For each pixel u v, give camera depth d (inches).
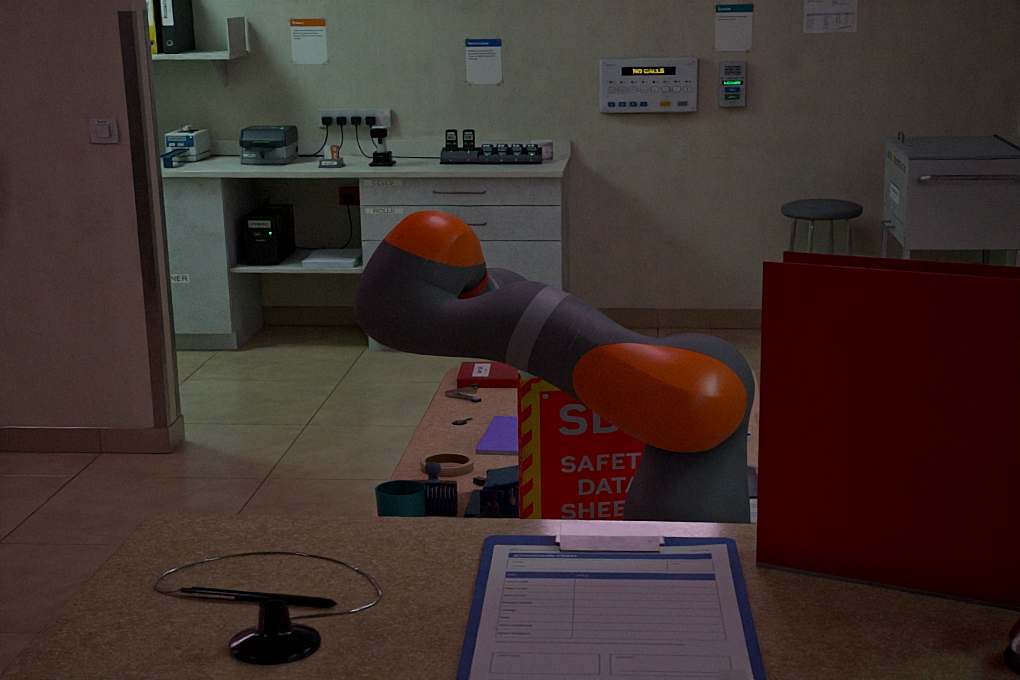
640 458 98.12
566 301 86.13
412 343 87.69
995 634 51.64
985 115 263.95
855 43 262.71
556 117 270.52
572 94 269.21
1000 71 261.86
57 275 206.77
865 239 271.30
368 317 88.07
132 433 211.51
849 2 261.00
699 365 82.13
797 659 49.90
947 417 52.77
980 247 235.35
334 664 49.98
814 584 55.72
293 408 232.19
